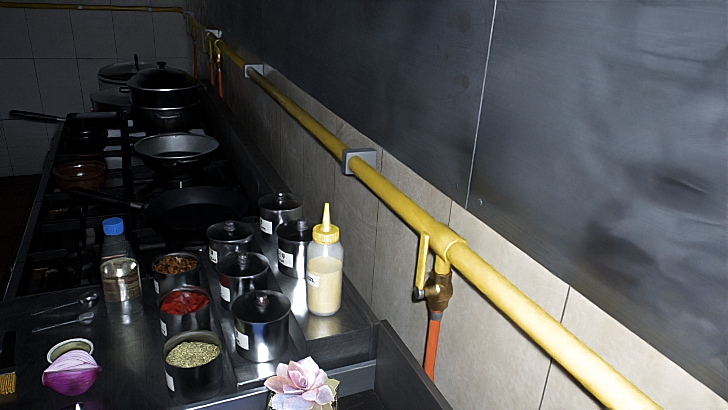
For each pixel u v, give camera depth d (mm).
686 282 465
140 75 2136
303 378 760
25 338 992
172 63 3855
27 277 1198
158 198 1501
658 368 503
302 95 1450
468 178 756
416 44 849
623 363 541
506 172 676
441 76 792
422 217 787
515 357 704
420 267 744
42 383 892
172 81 2130
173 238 1362
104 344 990
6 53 3442
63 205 1691
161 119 2147
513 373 712
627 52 494
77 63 3620
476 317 780
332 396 756
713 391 453
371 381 925
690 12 435
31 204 3341
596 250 554
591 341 577
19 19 3399
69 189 1415
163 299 1010
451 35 756
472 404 816
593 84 534
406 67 888
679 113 454
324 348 885
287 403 726
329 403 752
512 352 709
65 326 1030
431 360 822
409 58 875
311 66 1344
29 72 3532
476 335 785
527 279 665
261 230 1161
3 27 3382
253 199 1590
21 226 3072
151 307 1102
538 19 595
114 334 1017
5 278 2585
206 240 1458
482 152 718
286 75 1565
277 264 1075
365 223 1134
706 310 450
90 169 1652
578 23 543
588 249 564
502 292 620
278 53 1620
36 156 3742
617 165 518
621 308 532
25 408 842
